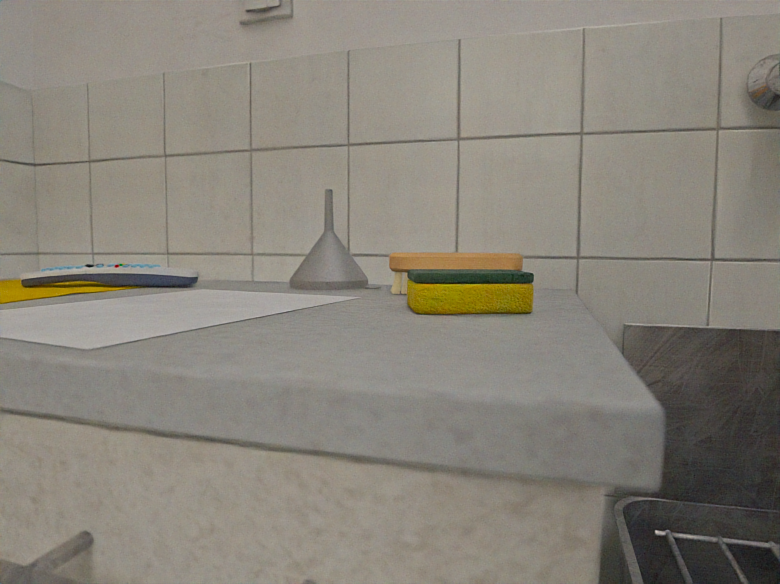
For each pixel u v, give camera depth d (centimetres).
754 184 58.7
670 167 61.1
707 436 61.5
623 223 63.1
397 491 21.4
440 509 20.9
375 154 71.0
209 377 21.7
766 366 59.0
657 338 62.1
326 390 20.2
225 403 21.6
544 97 64.3
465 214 68.4
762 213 58.7
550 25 64.0
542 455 18.1
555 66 63.6
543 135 65.0
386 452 19.7
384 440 19.7
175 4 78.4
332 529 22.4
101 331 31.1
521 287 40.3
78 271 62.1
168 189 80.8
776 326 59.3
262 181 76.1
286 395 20.7
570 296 55.1
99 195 84.7
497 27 65.7
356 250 73.0
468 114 67.1
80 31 83.9
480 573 20.7
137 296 52.4
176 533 24.8
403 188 70.4
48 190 87.7
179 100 78.9
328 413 20.3
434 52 67.6
